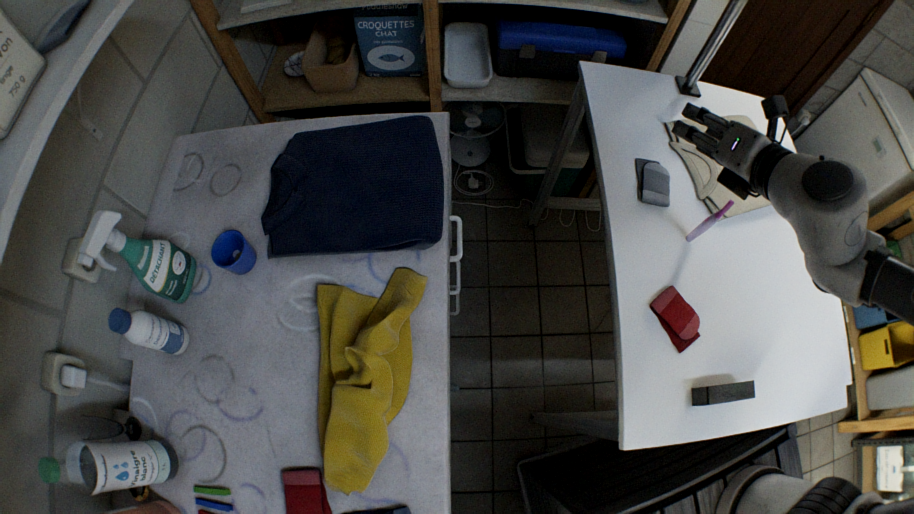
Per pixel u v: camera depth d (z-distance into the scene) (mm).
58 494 356
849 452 1241
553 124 1454
